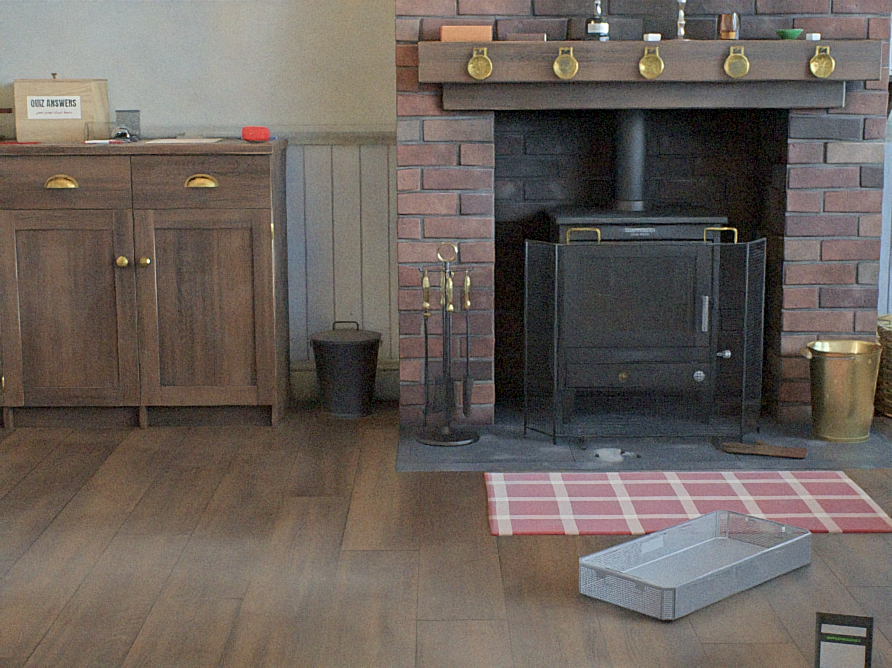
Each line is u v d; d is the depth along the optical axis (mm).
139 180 4453
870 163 4463
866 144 4446
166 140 4642
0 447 4389
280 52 4830
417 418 4585
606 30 4283
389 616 2983
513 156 4849
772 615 2979
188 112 4862
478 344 4546
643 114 4641
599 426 4568
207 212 4471
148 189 4458
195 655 2785
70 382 4567
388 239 4941
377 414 4802
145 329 4532
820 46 4230
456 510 3720
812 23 4385
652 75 4240
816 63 4238
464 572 3249
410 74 4403
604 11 4377
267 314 4526
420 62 4249
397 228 4482
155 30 4816
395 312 4982
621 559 3201
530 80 4259
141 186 4456
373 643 2840
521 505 3741
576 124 4825
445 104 4383
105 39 4820
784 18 4382
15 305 4516
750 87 4380
